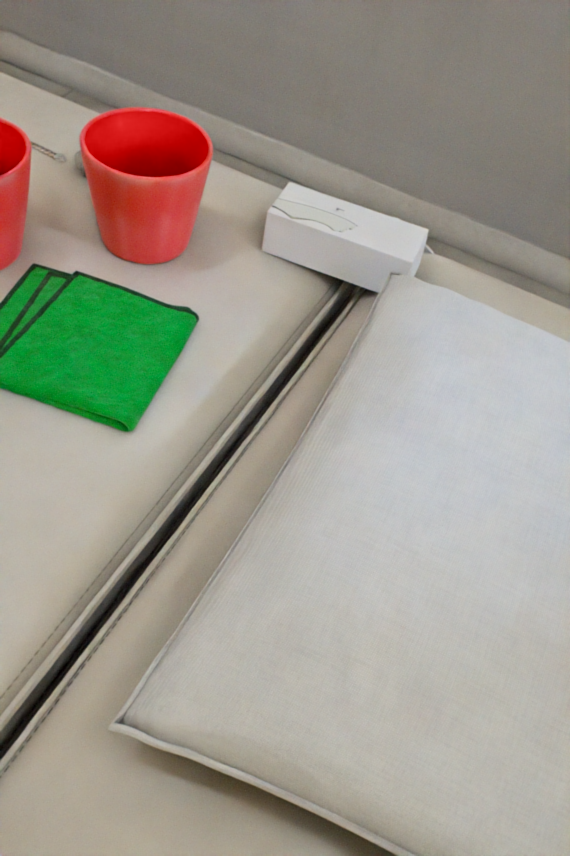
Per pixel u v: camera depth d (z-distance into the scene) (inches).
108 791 18.27
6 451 23.68
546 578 19.52
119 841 17.61
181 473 24.91
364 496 20.17
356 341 26.29
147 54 78.35
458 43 64.85
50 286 27.91
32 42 83.35
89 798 18.15
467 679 17.67
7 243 27.60
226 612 18.46
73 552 22.20
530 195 69.67
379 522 19.70
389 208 76.10
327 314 31.89
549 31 61.37
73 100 83.36
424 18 64.87
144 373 25.97
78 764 18.65
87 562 22.23
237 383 27.20
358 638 17.92
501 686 17.68
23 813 17.90
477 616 18.59
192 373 26.84
